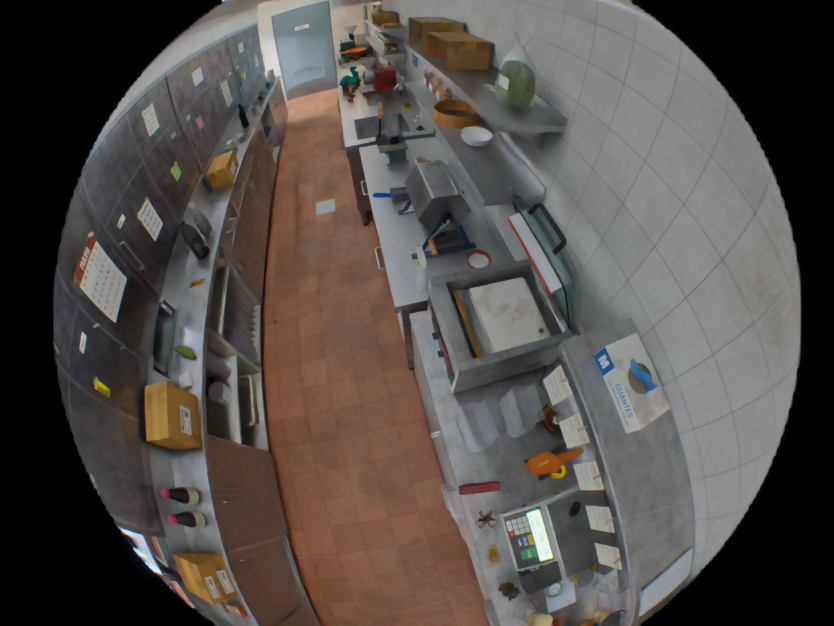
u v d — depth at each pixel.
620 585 0.718
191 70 1.184
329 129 3.875
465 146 1.187
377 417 2.017
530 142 0.925
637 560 0.431
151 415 0.861
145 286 1.063
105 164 0.589
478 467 1.060
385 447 1.920
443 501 1.749
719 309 0.438
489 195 1.025
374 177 1.841
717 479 0.407
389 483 1.803
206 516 0.881
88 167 0.406
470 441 1.109
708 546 0.318
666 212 0.536
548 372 1.240
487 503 0.991
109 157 0.606
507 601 0.776
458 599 1.389
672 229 0.533
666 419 0.607
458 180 1.826
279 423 1.965
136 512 0.532
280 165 3.448
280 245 2.749
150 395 0.902
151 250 1.125
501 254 1.537
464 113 1.356
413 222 1.637
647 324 0.691
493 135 1.249
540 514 0.881
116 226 0.804
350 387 2.114
